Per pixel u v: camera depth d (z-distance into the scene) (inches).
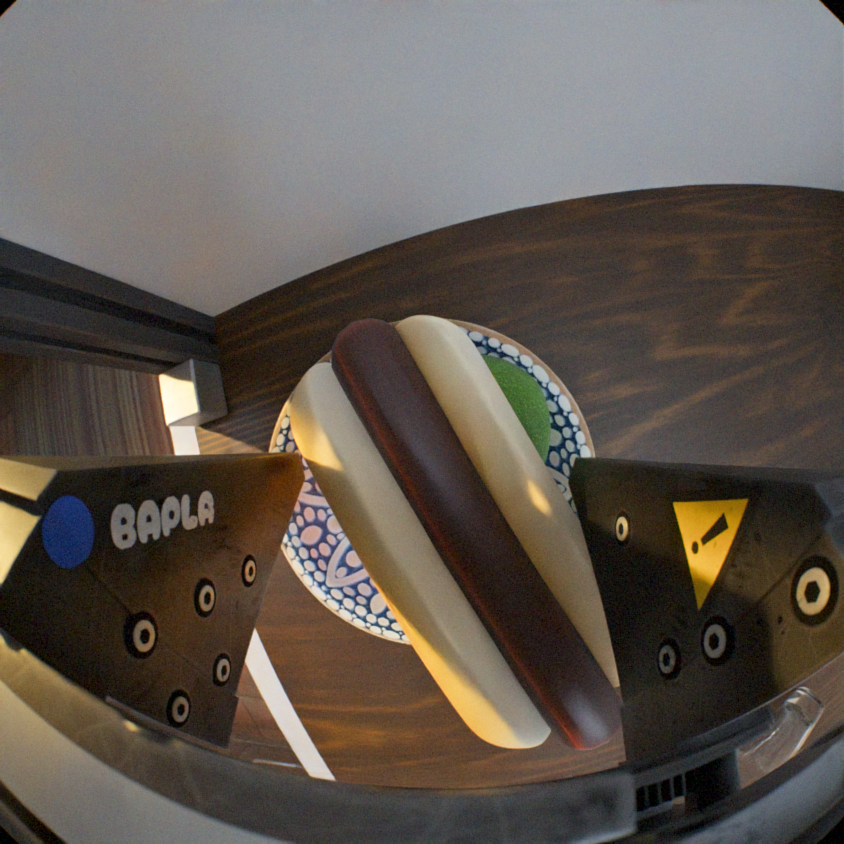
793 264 8.03
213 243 7.32
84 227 4.69
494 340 8.50
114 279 6.68
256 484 3.50
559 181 8.35
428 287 9.93
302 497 9.65
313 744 10.40
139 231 5.72
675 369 8.91
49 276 4.69
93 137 3.04
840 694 6.50
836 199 7.22
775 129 4.90
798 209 7.82
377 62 3.94
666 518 2.40
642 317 9.06
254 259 8.67
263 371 10.61
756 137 5.53
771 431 8.32
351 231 8.89
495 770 9.42
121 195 4.55
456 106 5.28
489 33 3.58
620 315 9.16
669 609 2.15
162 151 4.14
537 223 9.49
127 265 6.53
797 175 6.96
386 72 4.19
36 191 3.15
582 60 4.12
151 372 9.31
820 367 7.89
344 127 5.26
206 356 10.10
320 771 10.50
